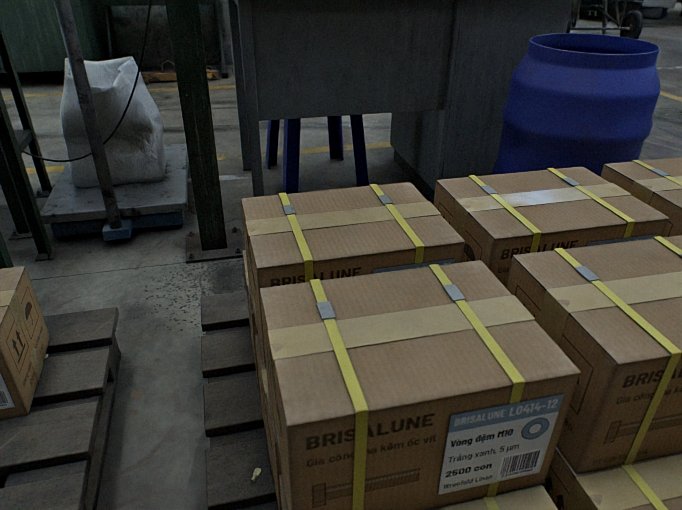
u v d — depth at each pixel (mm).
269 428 755
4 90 3381
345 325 593
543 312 668
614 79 1371
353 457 520
